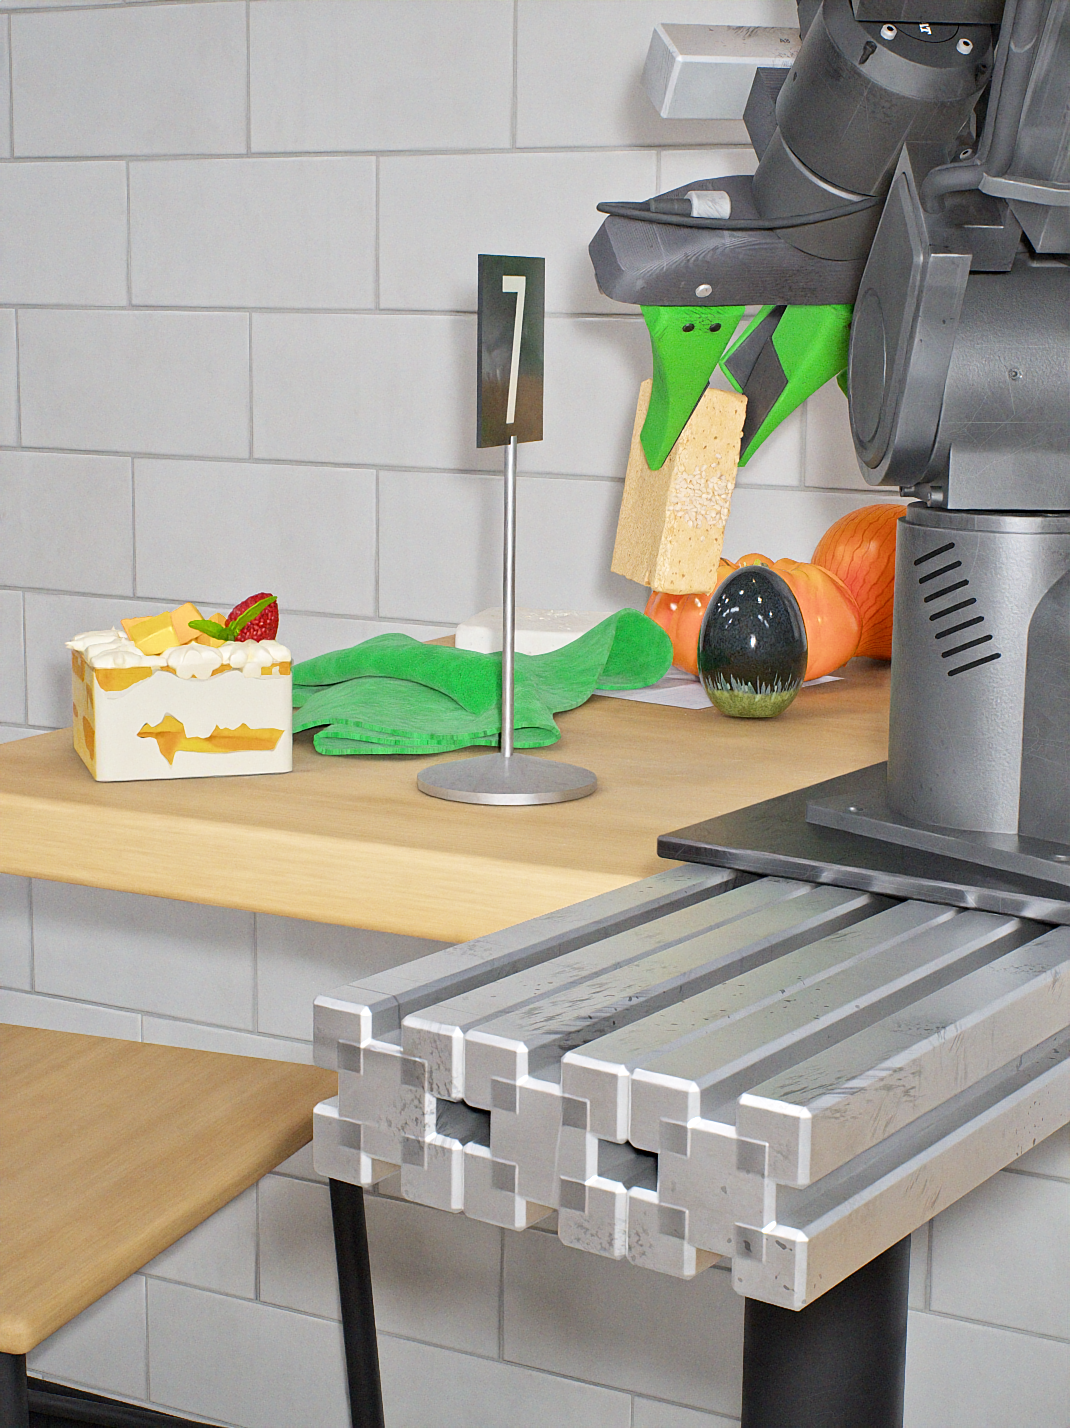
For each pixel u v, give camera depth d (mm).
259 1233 1724
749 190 812
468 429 1547
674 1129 450
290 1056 1688
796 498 1449
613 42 1460
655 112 1454
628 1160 473
